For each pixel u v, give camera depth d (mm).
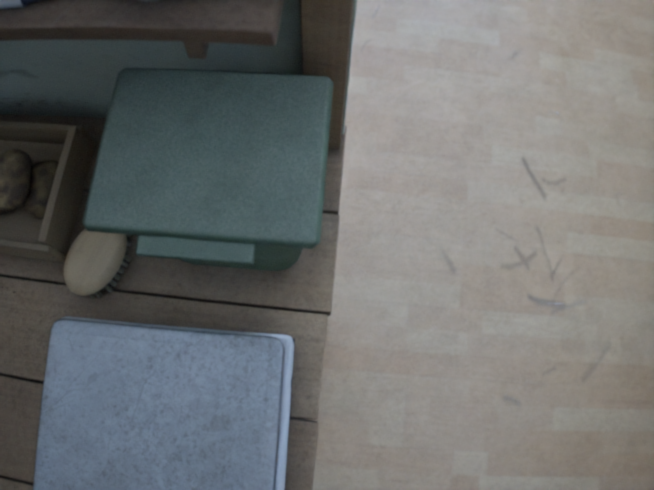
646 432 1397
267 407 506
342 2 422
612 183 1615
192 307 627
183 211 442
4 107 677
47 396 504
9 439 577
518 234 1562
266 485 485
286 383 539
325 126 468
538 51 1751
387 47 1740
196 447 495
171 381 512
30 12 369
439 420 1412
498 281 1522
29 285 631
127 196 446
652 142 1662
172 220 440
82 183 661
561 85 1714
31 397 593
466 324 1486
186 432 499
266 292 633
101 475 485
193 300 631
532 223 1573
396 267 1530
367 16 1776
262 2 369
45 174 622
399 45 1743
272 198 446
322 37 469
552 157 1636
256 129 464
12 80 608
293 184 450
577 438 1396
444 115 1670
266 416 504
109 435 496
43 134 654
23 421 584
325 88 476
